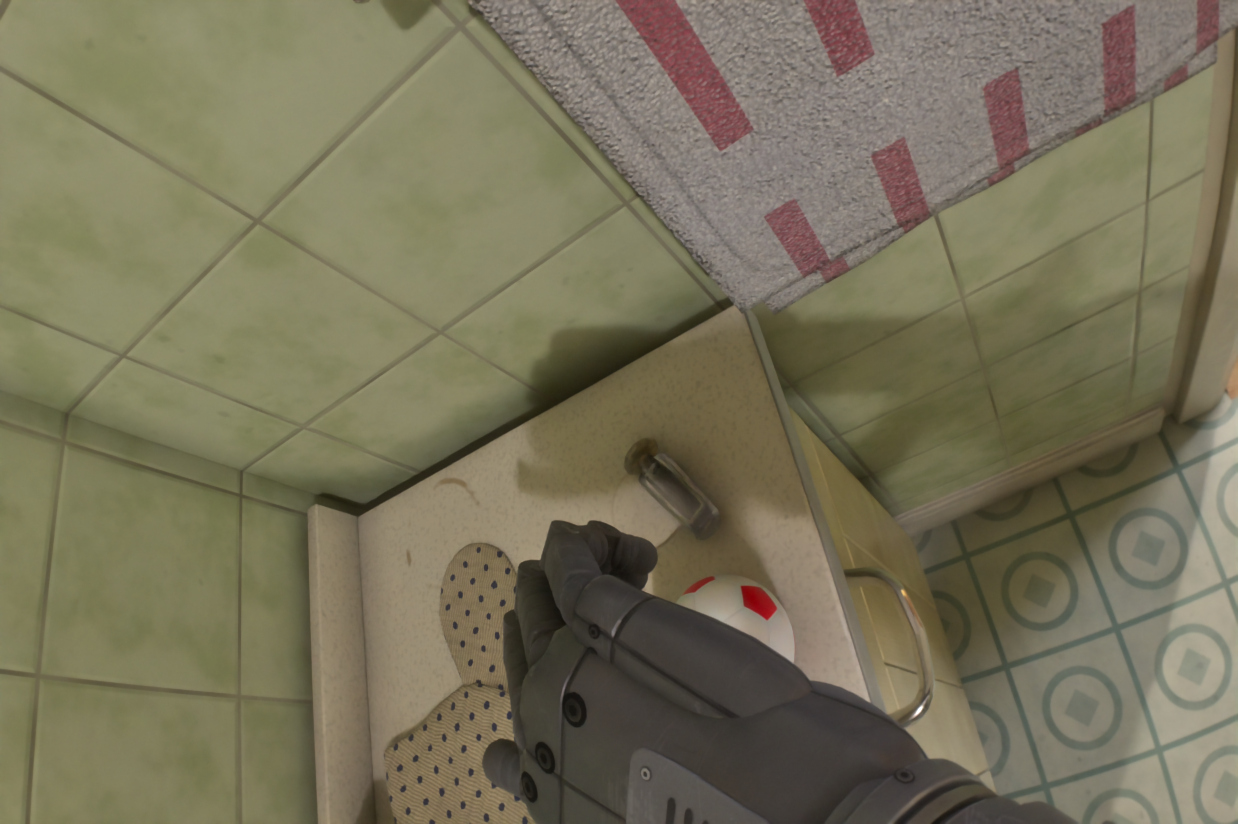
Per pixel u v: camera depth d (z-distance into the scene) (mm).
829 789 149
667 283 507
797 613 420
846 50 258
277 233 416
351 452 638
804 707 162
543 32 240
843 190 322
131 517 540
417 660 598
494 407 611
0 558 454
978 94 283
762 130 288
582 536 240
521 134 384
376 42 329
